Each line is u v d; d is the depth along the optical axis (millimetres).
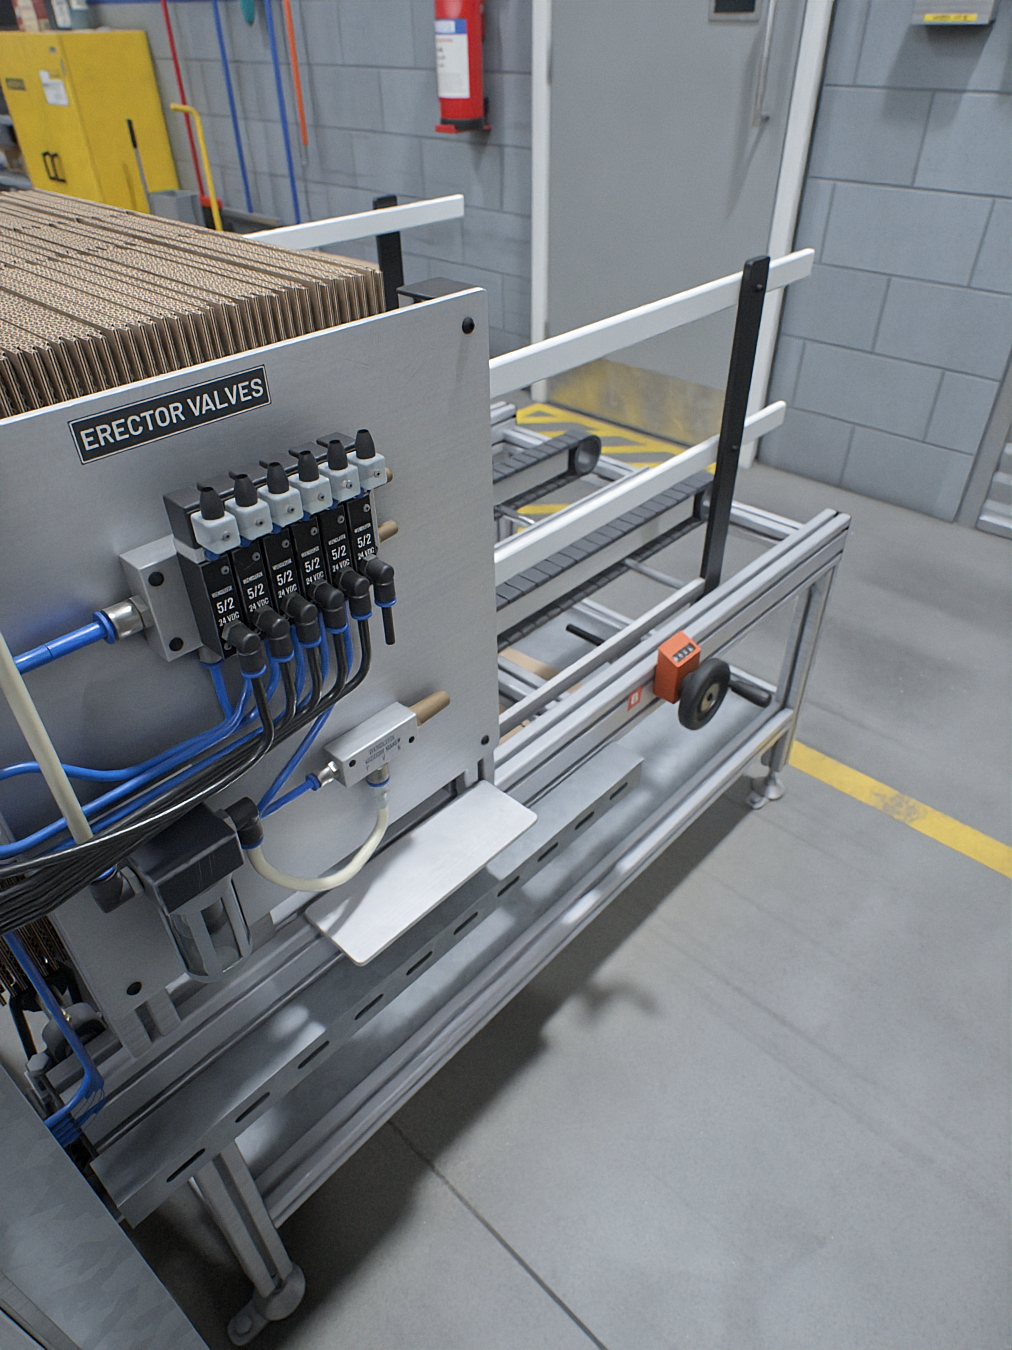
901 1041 1244
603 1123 1158
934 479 2449
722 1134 1145
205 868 512
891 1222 1060
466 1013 1048
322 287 577
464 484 627
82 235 713
